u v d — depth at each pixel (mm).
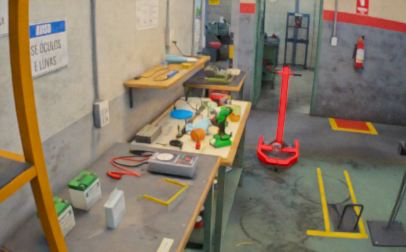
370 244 2099
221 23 9098
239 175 2726
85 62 1341
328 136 4102
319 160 3442
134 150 1598
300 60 8992
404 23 4019
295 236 2255
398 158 3468
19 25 454
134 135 1958
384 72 4362
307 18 8527
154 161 1392
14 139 952
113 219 1023
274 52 6109
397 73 4310
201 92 3616
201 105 2464
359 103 4623
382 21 4110
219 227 1861
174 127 2099
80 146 1377
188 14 2783
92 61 1397
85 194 1096
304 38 8746
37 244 911
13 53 472
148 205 1180
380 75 4395
